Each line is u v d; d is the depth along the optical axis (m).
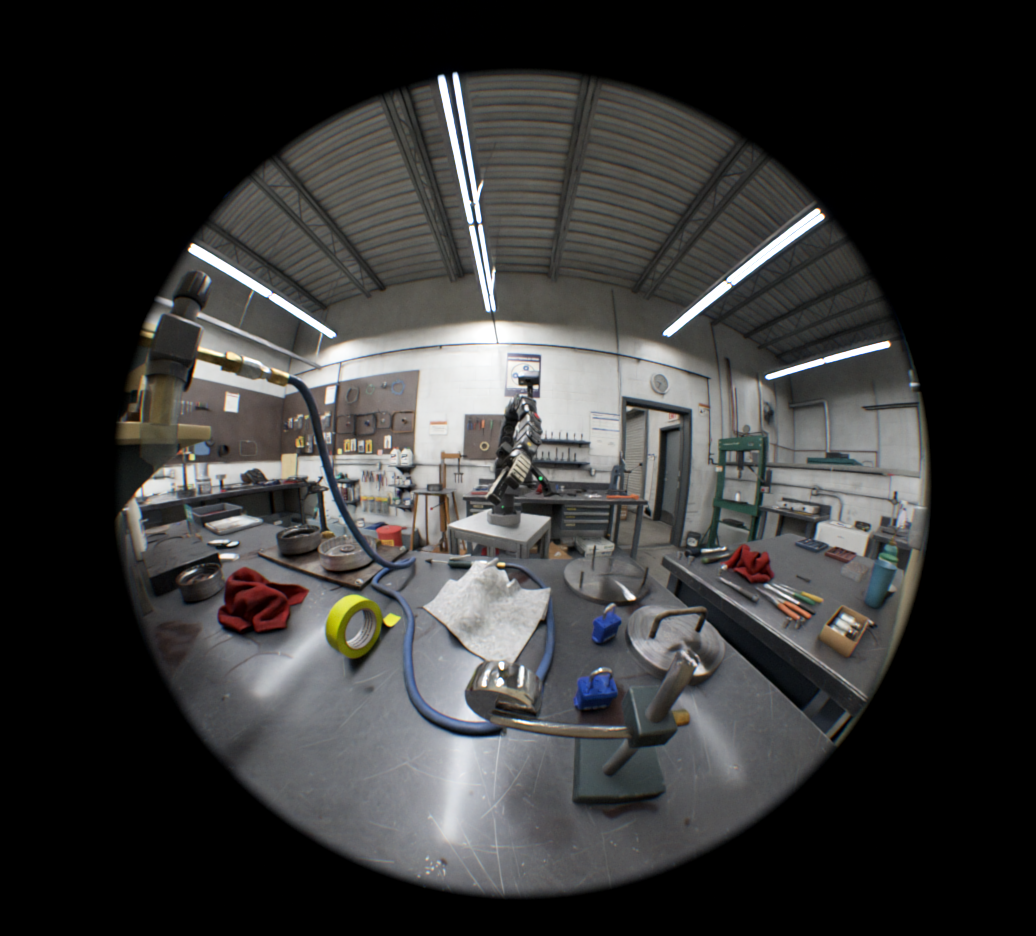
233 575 0.179
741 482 2.201
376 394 2.400
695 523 2.680
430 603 0.382
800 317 1.134
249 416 1.718
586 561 0.592
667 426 3.813
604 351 2.352
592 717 0.167
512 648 0.286
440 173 0.742
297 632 0.211
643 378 2.452
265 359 1.771
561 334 2.382
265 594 0.201
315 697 0.127
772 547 0.558
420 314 2.309
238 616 0.155
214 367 0.944
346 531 2.357
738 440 1.950
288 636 0.194
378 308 2.266
